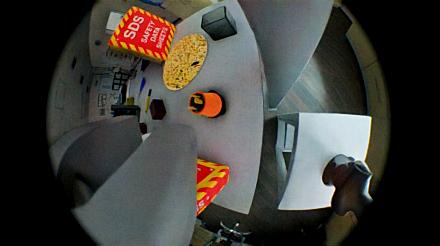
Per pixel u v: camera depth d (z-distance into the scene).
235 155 0.251
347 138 0.106
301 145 0.188
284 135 0.716
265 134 0.933
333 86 0.499
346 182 0.053
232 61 0.236
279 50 0.077
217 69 0.260
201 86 0.290
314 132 0.169
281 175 0.358
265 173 0.939
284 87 0.208
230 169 0.261
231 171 0.260
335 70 0.440
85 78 1.144
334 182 0.093
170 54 0.360
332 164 0.125
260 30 0.055
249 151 0.232
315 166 0.163
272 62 0.107
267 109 0.908
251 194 0.232
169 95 0.375
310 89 0.661
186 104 0.325
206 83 0.281
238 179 0.250
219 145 0.273
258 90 0.212
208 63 0.273
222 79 0.255
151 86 0.471
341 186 0.069
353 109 0.355
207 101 0.203
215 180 0.198
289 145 0.615
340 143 0.121
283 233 0.698
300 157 0.188
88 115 2.137
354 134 0.088
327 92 0.555
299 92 0.728
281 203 0.205
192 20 0.303
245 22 0.198
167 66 0.365
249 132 0.230
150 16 0.208
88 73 1.311
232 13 0.211
